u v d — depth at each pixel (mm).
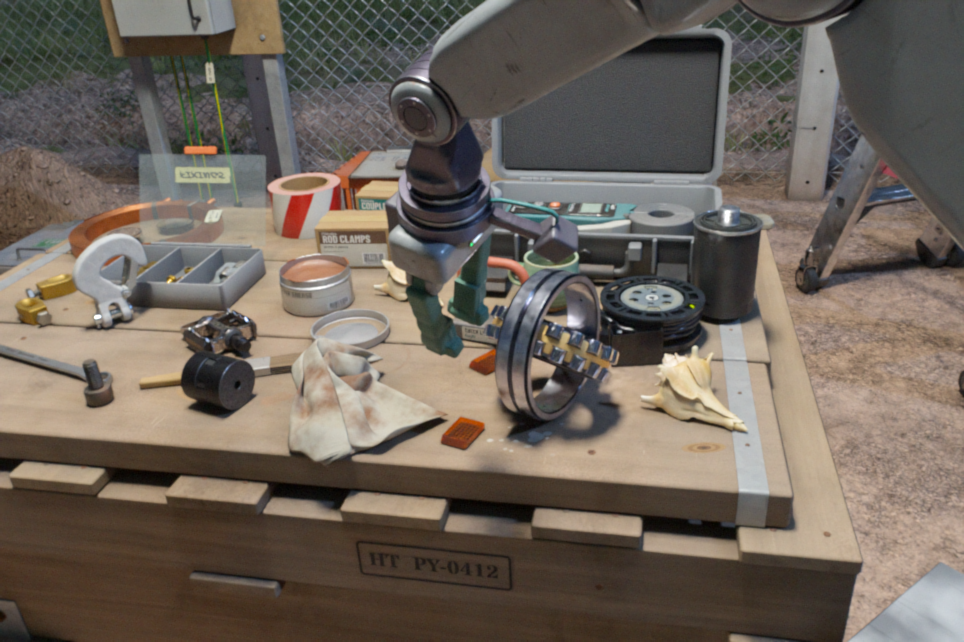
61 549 893
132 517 846
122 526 856
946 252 2345
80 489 839
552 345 755
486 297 1087
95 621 1018
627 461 757
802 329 2096
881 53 317
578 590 773
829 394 1823
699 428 798
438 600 883
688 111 1237
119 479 865
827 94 2775
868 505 1491
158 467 837
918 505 1485
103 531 865
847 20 321
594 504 750
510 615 873
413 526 769
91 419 866
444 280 573
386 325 1027
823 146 2854
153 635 1009
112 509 847
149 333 1040
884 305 2193
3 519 888
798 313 2176
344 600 912
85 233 1324
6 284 1206
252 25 2471
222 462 816
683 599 753
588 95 1264
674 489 725
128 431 842
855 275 2370
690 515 735
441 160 522
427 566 797
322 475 798
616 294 958
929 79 310
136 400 896
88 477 841
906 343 2007
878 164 1980
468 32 445
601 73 1250
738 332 967
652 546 738
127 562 881
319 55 5798
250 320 1009
